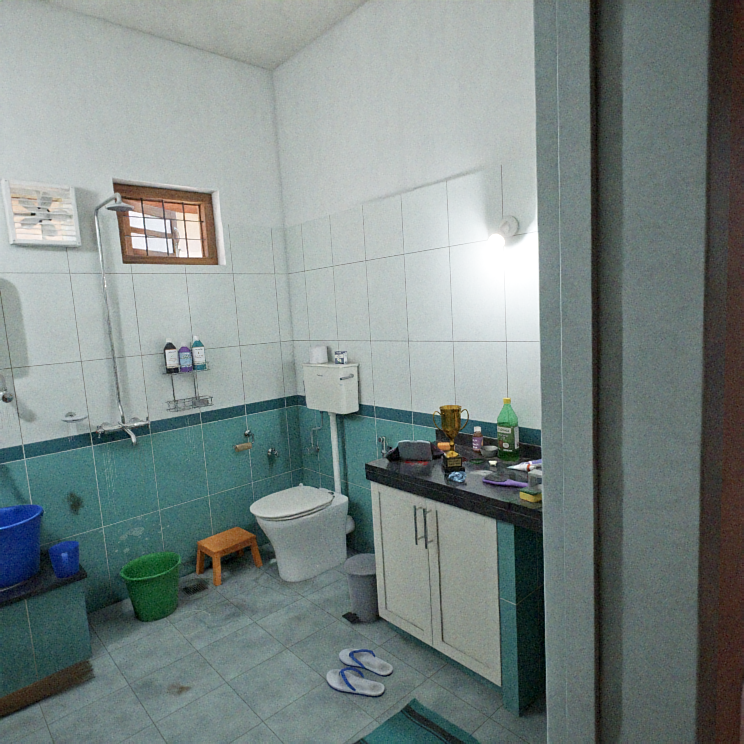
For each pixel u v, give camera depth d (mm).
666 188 479
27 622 2208
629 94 492
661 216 485
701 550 498
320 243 3166
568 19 513
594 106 513
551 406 594
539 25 548
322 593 2816
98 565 2774
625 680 570
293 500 2963
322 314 3243
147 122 2832
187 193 3089
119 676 2247
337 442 3189
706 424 484
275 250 3401
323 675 2177
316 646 2370
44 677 2262
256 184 3293
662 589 528
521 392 2250
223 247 3169
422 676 2136
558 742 646
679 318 485
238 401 3279
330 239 3089
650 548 532
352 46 2756
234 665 2274
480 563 1939
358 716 1945
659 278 493
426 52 2403
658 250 491
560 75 526
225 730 1917
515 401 2278
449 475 2033
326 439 3385
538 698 1981
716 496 520
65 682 2182
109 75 2693
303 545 2917
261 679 2175
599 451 559
